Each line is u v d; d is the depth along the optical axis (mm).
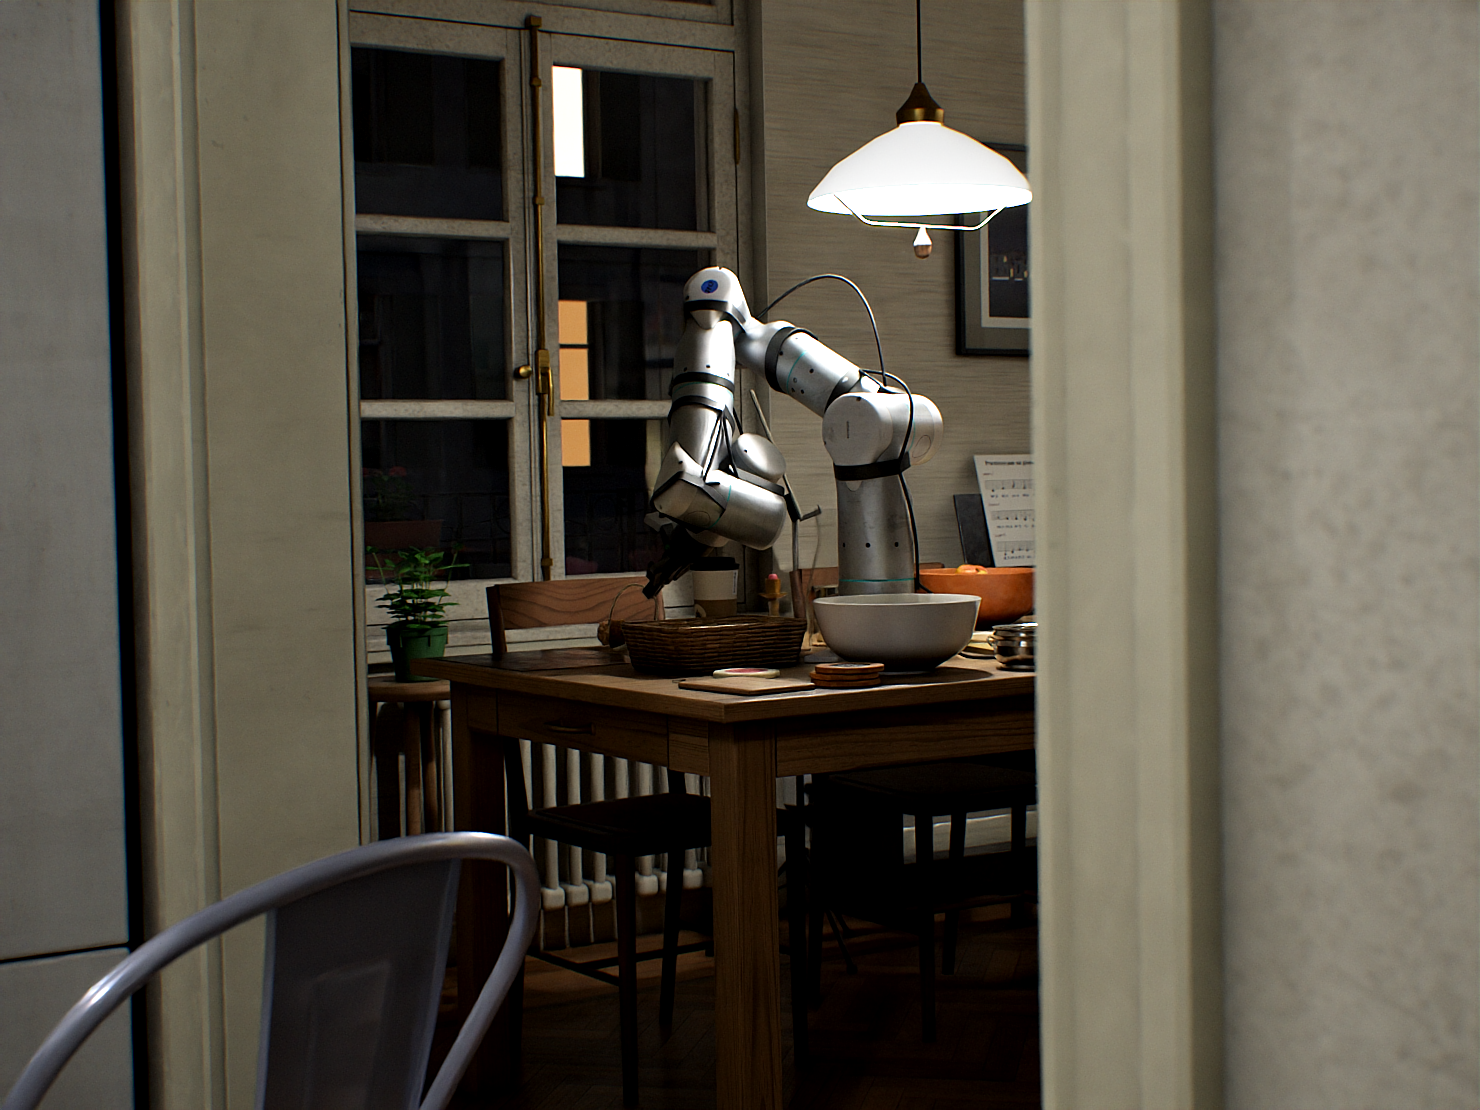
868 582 3482
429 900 1290
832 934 4927
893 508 3481
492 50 4801
